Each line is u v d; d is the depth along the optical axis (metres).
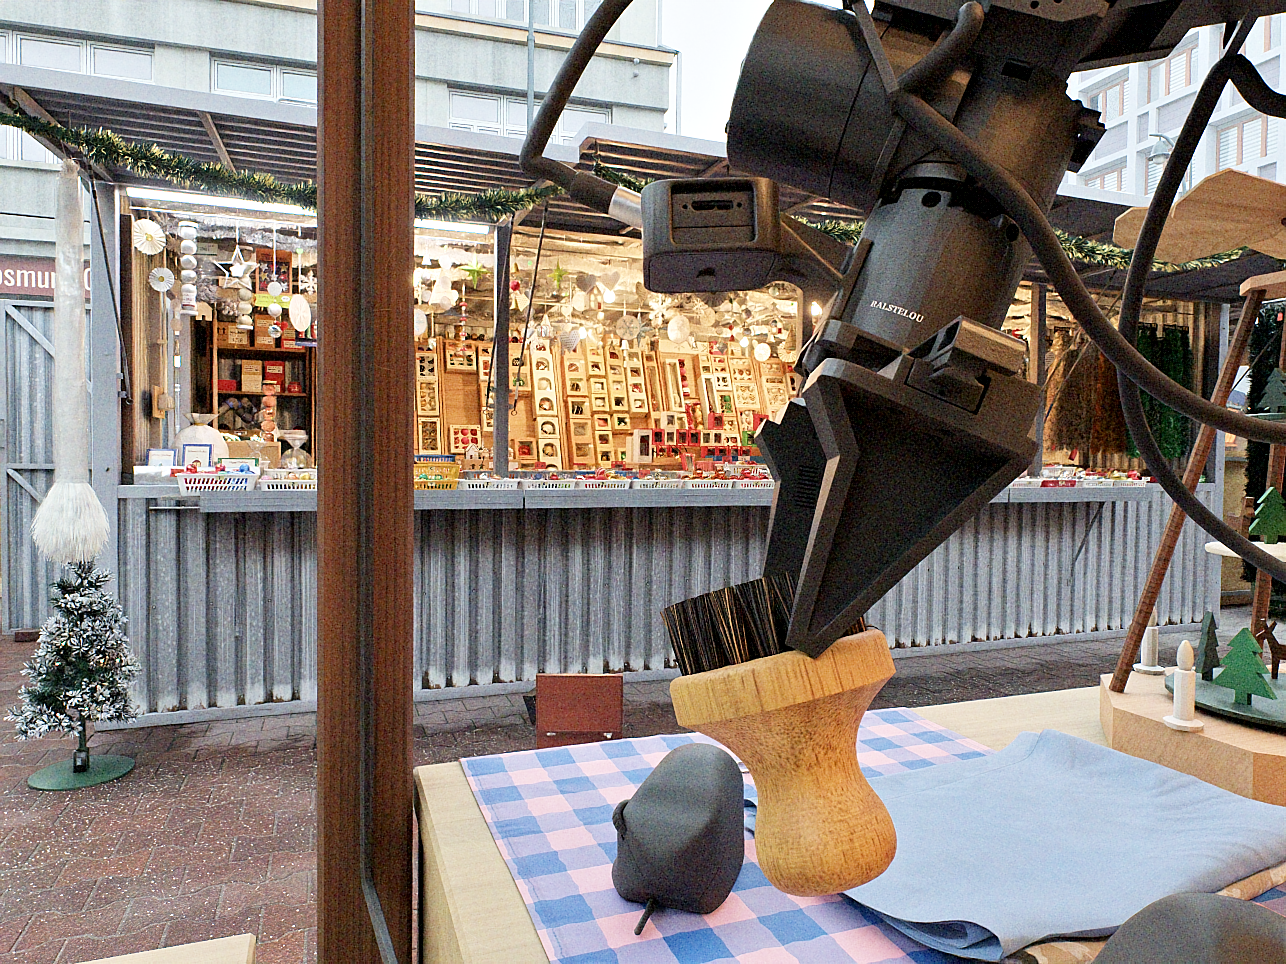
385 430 0.541
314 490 3.214
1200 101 0.303
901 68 0.274
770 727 0.253
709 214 0.275
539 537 3.830
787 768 0.260
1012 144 0.268
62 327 2.336
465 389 6.091
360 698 0.531
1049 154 0.272
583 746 0.645
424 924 0.564
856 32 0.280
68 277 2.332
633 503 3.680
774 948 0.386
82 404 4.879
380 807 0.547
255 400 5.954
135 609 3.252
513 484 3.514
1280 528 0.664
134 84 2.133
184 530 3.320
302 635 3.471
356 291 0.532
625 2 0.284
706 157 2.731
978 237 0.266
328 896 0.537
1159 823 0.483
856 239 2.958
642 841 0.409
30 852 2.247
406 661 0.550
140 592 3.256
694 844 0.405
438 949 0.492
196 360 5.618
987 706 0.775
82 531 2.316
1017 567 4.848
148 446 4.099
